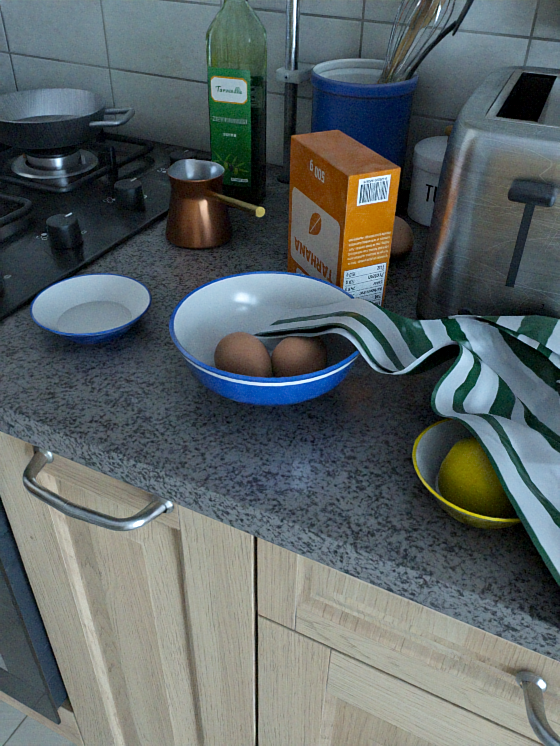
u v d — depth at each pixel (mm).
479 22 764
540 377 544
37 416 529
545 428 516
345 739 653
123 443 506
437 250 581
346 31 835
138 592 672
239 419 530
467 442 453
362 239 583
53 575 739
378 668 550
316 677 602
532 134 507
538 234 529
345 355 554
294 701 645
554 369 538
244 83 758
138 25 958
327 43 853
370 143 768
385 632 528
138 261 737
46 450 596
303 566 523
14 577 779
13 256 729
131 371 577
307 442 510
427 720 558
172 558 617
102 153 991
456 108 826
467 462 440
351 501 463
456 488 443
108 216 815
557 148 498
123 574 665
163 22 938
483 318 530
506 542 437
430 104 837
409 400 552
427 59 810
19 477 651
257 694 690
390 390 562
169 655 725
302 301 598
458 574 417
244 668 655
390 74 762
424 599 428
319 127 785
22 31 1053
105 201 851
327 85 745
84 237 769
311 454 499
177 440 509
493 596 404
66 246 741
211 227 752
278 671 627
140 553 627
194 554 582
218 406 542
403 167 822
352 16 822
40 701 925
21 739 1198
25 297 661
